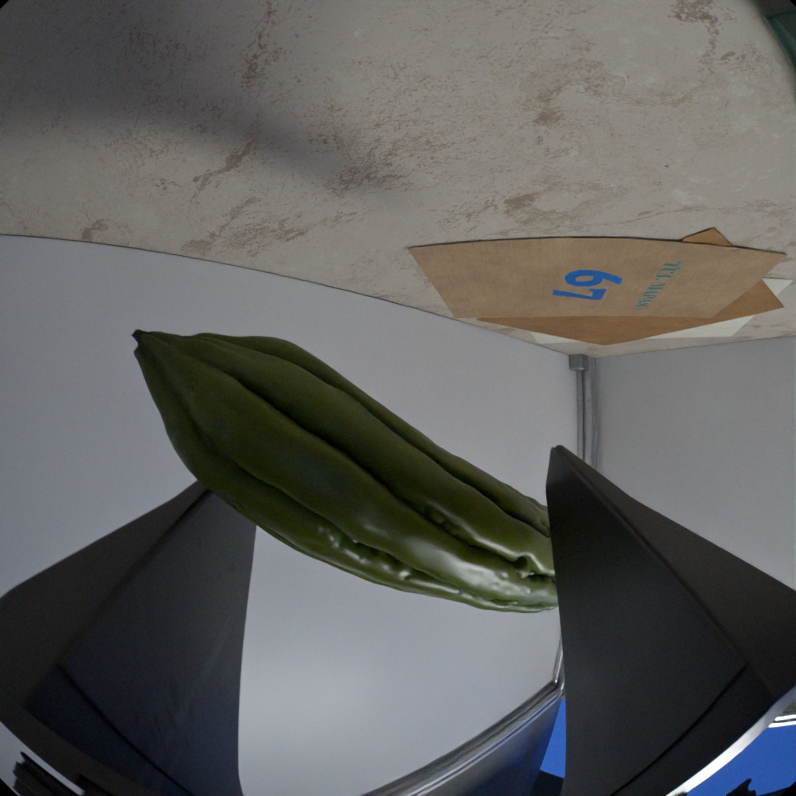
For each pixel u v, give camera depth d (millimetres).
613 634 54
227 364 57
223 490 57
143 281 280
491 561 80
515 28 98
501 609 98
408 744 417
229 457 57
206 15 82
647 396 640
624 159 169
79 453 240
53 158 134
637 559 51
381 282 389
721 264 259
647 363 643
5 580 172
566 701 64
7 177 126
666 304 380
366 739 377
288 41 107
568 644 70
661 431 613
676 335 508
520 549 85
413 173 209
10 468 195
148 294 283
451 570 76
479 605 93
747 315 367
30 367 214
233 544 75
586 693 57
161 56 97
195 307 311
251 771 275
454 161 195
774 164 119
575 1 77
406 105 151
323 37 107
